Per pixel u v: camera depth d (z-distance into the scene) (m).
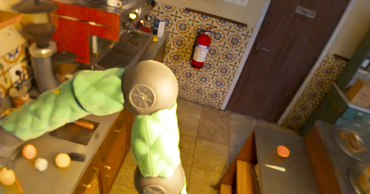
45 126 0.377
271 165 1.174
